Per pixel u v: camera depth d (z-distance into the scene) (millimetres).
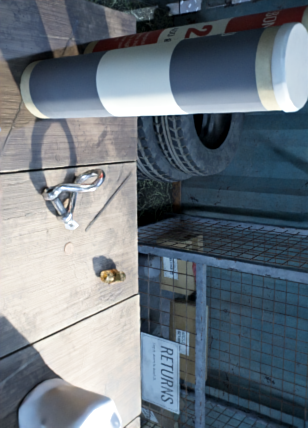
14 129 405
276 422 1969
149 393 1628
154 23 1983
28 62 411
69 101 378
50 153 441
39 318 449
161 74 318
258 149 1948
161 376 1585
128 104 348
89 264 501
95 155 493
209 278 2210
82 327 500
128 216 550
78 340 496
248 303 2080
